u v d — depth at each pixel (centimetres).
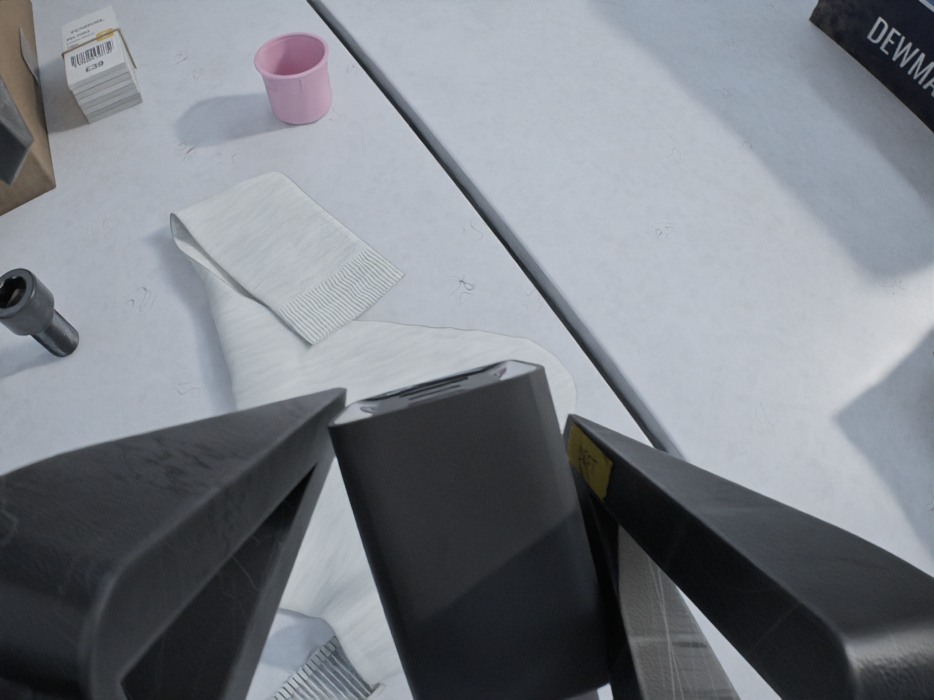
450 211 36.8
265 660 25.5
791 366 33.0
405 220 36.4
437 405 8.2
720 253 36.3
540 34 45.1
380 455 8.1
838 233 37.6
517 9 46.5
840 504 29.4
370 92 41.4
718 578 6.0
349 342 32.1
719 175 39.2
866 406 32.0
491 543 8.2
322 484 10.4
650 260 35.8
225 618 7.4
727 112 42.2
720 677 7.5
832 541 6.0
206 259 34.4
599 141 40.0
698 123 41.4
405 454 8.1
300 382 30.6
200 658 6.9
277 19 45.2
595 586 8.5
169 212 36.3
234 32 44.5
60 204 36.5
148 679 6.6
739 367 32.8
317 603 26.2
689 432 31.1
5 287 27.1
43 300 27.5
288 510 8.9
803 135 41.7
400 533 8.1
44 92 41.6
